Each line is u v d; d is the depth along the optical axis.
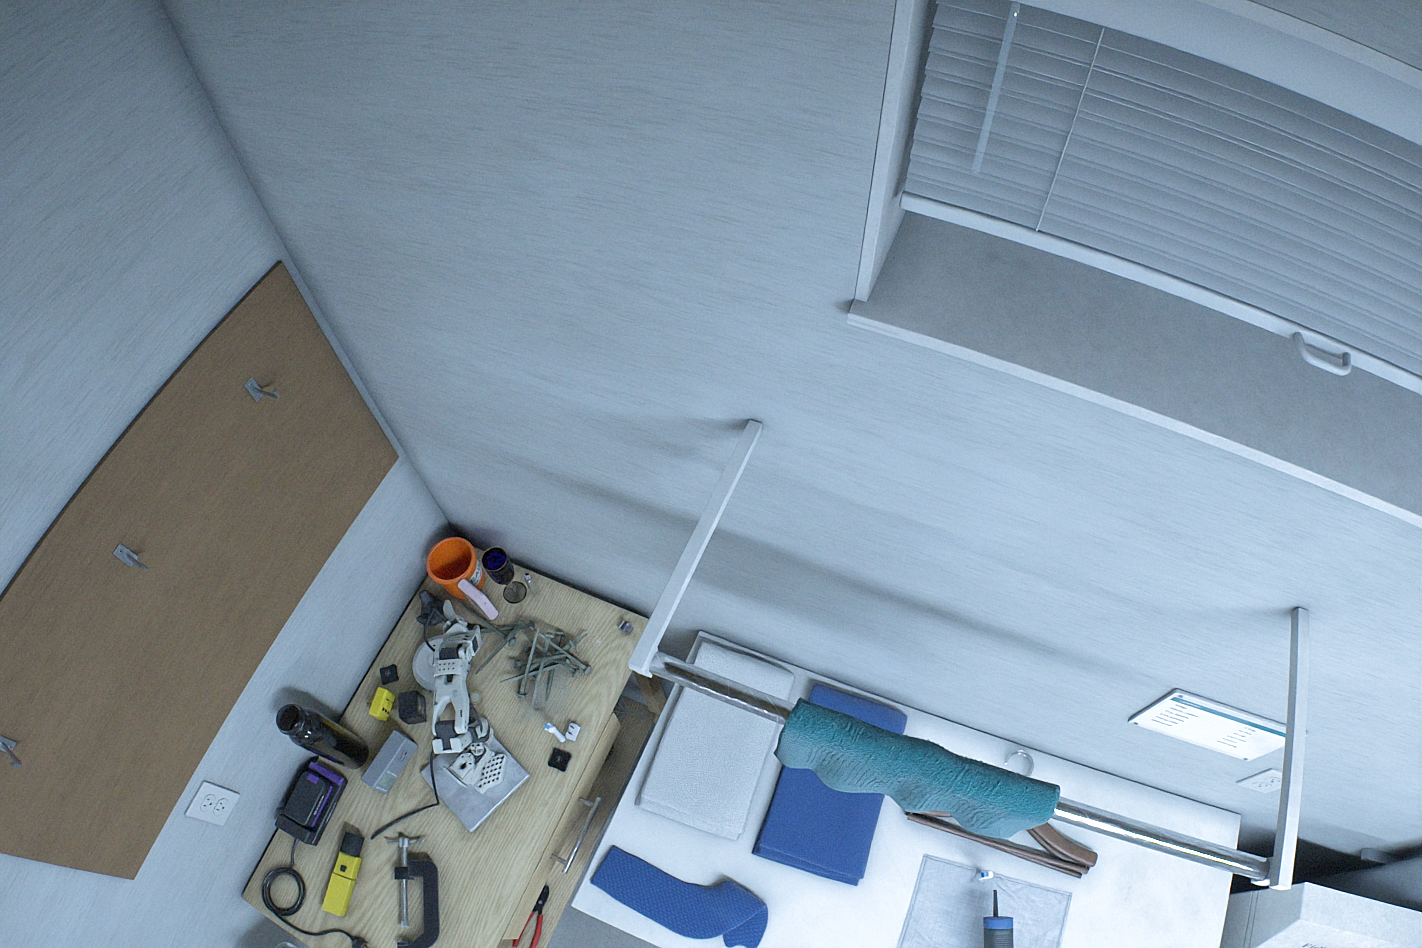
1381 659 0.731
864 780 0.727
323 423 1.141
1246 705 0.941
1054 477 0.738
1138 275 0.552
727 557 1.196
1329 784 1.036
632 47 0.523
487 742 1.352
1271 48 0.360
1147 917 1.187
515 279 0.821
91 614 0.794
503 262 0.803
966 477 0.798
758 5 0.461
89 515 0.761
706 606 1.408
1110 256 0.552
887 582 1.058
